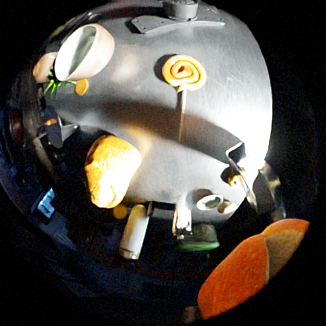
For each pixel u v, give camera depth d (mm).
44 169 824
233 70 90
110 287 959
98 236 2397
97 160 162
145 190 327
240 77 93
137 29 62
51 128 163
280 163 531
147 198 356
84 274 1143
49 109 127
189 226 303
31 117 383
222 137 180
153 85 148
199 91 140
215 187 268
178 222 285
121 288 1009
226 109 145
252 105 117
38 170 740
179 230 266
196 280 1089
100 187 171
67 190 1263
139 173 284
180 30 58
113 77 142
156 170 266
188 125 183
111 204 239
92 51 53
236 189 259
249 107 123
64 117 204
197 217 400
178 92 149
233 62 77
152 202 356
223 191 273
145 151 237
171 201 342
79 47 55
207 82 125
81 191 1582
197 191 289
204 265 1457
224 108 145
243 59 60
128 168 184
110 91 162
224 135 177
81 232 2478
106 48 67
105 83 151
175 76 125
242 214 569
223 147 192
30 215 832
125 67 128
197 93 143
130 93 163
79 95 167
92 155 165
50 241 733
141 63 122
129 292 900
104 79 145
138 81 146
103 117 200
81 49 64
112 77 142
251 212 547
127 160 181
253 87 92
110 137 190
